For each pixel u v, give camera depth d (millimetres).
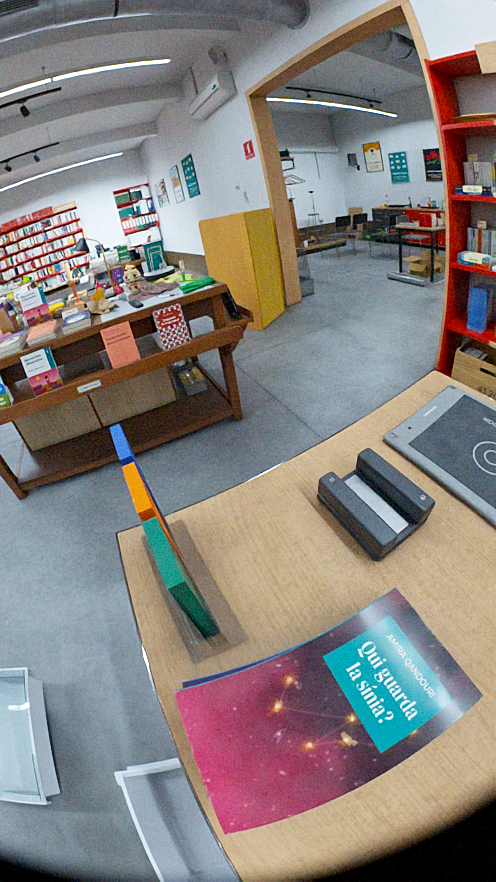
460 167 1012
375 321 2655
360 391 1829
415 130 4187
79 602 981
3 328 1681
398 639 126
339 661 130
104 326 1390
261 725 101
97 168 6870
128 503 1472
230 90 2571
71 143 4895
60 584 1066
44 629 858
